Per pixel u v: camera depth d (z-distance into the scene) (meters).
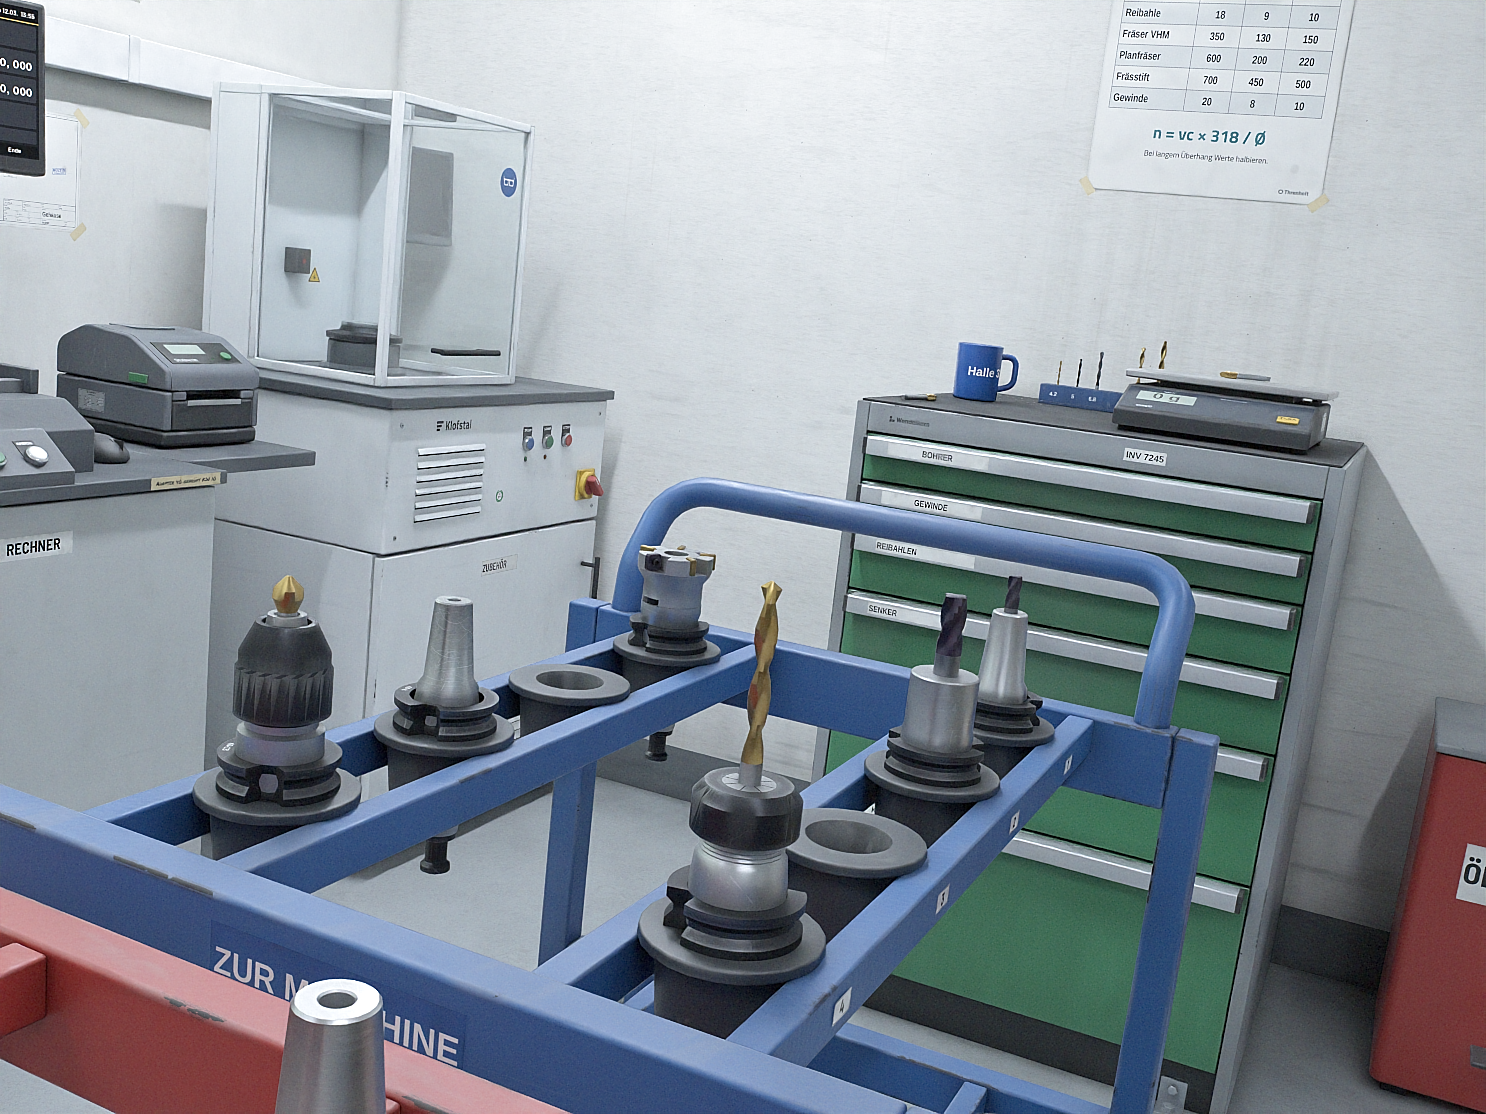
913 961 2.332
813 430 3.020
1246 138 2.588
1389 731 2.605
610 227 3.169
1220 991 2.124
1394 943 2.321
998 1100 1.163
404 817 0.777
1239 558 2.006
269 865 0.686
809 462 3.032
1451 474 2.512
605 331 3.205
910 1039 2.311
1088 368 2.760
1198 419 2.121
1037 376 2.804
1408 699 2.585
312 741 0.750
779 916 0.629
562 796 1.312
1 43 2.166
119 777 2.073
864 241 2.922
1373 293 2.530
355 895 2.604
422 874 2.724
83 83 2.613
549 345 3.272
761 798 0.624
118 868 0.666
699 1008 0.629
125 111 2.706
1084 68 2.696
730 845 0.623
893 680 1.159
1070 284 2.756
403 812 0.776
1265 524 2.019
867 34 2.867
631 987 0.654
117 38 2.607
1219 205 2.623
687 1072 0.544
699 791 0.636
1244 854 2.085
